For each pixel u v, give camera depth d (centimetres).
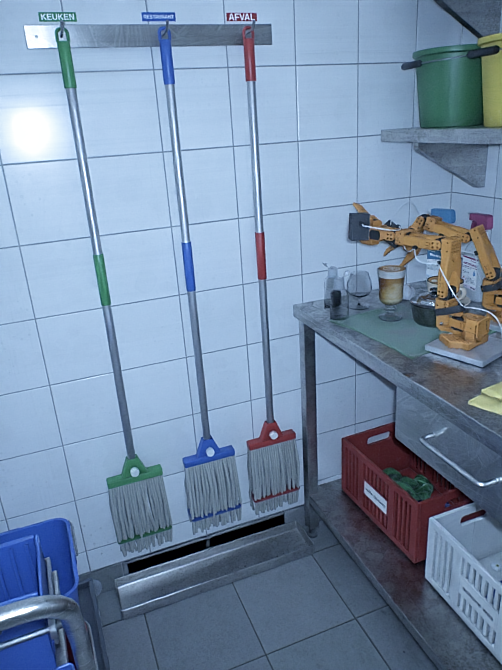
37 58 128.7
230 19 141.3
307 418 182.8
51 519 154.9
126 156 142.9
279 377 182.7
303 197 165.1
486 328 128.8
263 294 164.5
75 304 150.2
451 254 127.6
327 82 156.5
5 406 152.0
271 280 170.1
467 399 110.1
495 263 145.9
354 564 188.9
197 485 176.0
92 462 167.3
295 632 165.2
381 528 174.1
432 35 163.8
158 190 148.7
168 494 181.2
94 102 136.1
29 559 113.5
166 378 167.5
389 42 159.5
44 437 159.1
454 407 107.7
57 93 132.5
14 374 150.2
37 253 142.4
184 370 168.9
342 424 199.4
